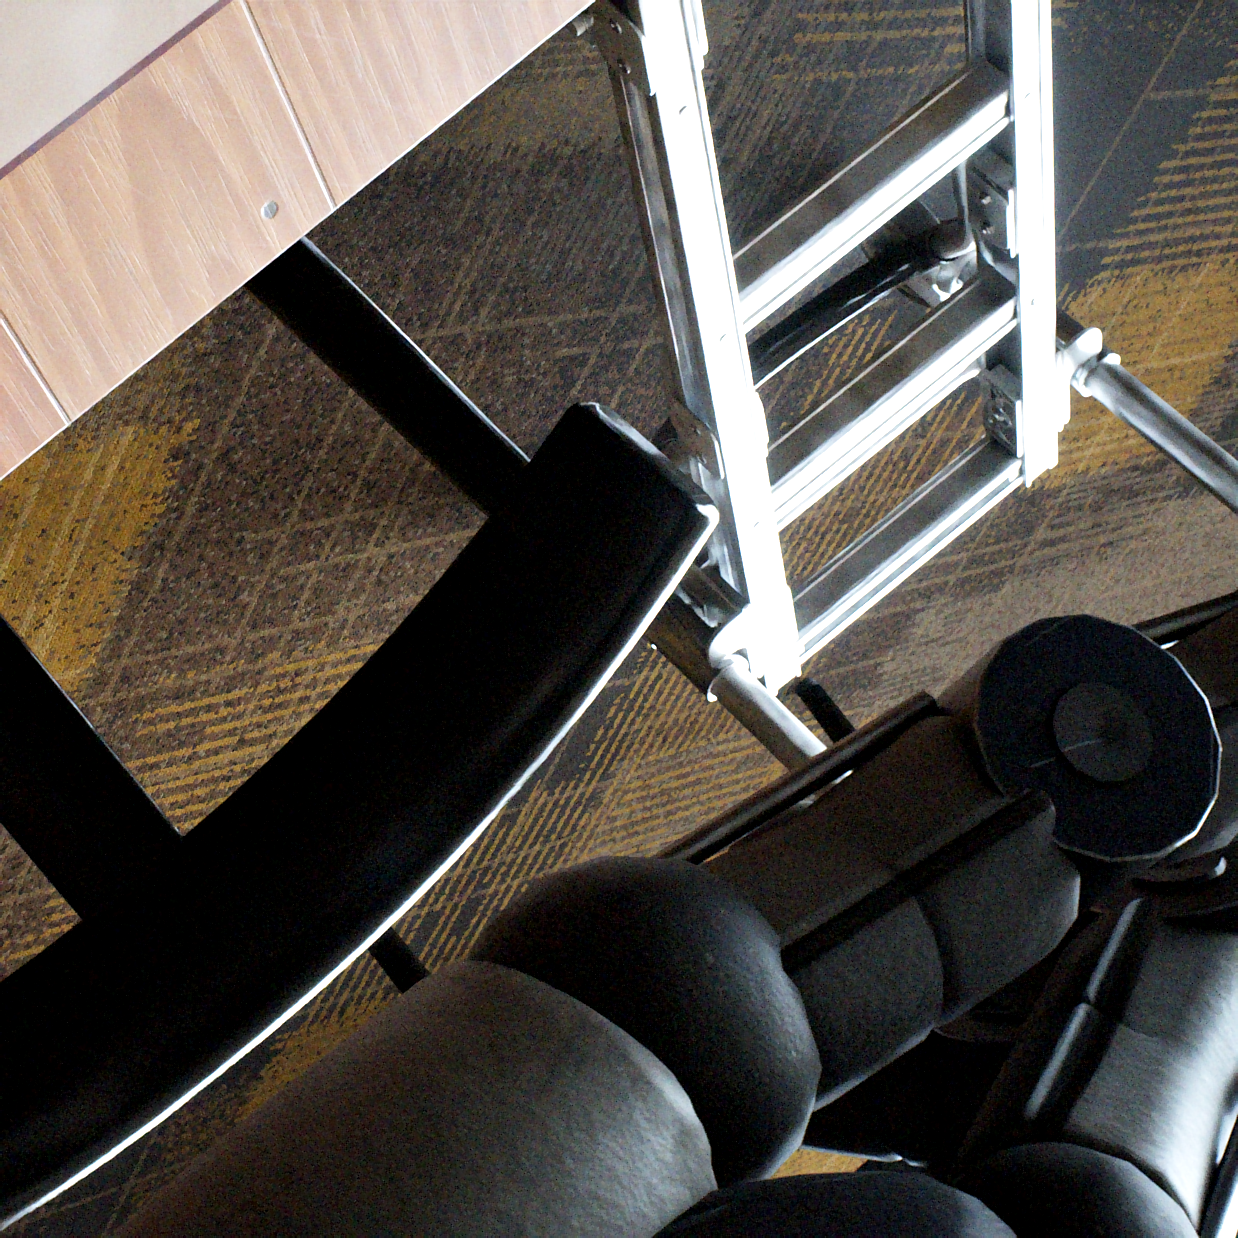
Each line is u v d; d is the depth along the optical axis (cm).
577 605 117.4
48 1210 296.6
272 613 253.3
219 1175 18.0
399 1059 18.4
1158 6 281.5
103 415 222.1
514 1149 17.7
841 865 19.9
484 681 119.2
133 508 231.7
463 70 88.8
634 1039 18.5
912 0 254.6
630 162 197.3
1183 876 22.3
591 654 117.0
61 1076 118.0
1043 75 214.3
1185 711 20.7
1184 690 20.7
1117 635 20.8
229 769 264.9
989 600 345.1
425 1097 18.0
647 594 115.9
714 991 18.9
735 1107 18.8
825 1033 19.3
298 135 86.0
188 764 260.2
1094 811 20.2
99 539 231.5
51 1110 117.3
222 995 118.9
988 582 341.7
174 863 121.3
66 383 86.6
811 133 258.0
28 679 124.6
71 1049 118.5
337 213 224.1
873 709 344.3
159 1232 17.8
